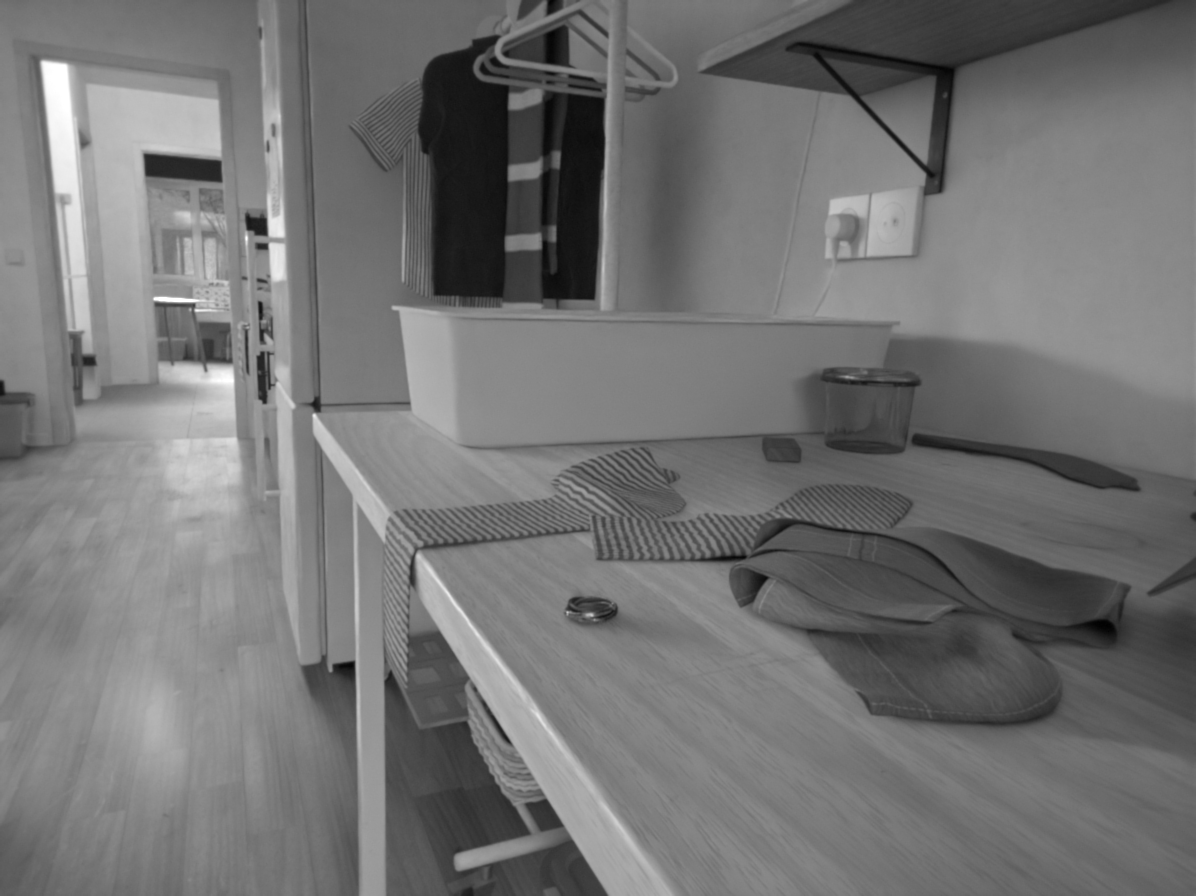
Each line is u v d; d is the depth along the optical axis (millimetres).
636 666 344
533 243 1467
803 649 367
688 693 322
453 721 1692
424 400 931
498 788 1650
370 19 1875
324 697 1996
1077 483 738
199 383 8207
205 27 4885
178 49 4851
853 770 274
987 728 304
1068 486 725
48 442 4924
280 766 1708
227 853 1448
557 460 769
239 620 2441
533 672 336
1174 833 249
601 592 429
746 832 240
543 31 1329
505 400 806
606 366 839
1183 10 766
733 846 234
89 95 7452
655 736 290
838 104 1176
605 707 309
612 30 1164
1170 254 782
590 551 497
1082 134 854
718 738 290
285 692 2017
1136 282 810
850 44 907
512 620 389
